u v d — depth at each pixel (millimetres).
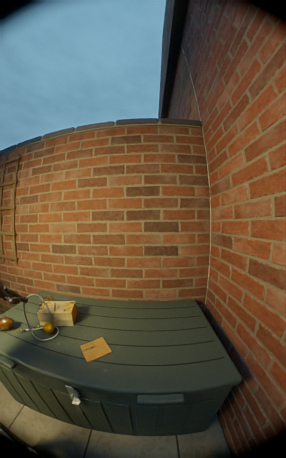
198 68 600
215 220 728
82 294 834
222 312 579
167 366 334
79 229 820
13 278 857
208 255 796
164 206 797
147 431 261
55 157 815
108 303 749
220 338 545
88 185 811
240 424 192
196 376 281
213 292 711
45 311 494
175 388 251
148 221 805
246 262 451
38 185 825
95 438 243
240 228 496
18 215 839
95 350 394
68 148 809
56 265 834
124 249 811
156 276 810
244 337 379
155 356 380
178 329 520
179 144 784
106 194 807
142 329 532
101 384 262
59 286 837
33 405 283
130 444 232
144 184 800
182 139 781
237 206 512
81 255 826
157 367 332
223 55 340
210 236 789
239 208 499
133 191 801
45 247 835
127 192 803
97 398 263
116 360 360
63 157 813
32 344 356
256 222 400
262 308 330
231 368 280
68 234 824
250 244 432
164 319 600
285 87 173
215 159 668
